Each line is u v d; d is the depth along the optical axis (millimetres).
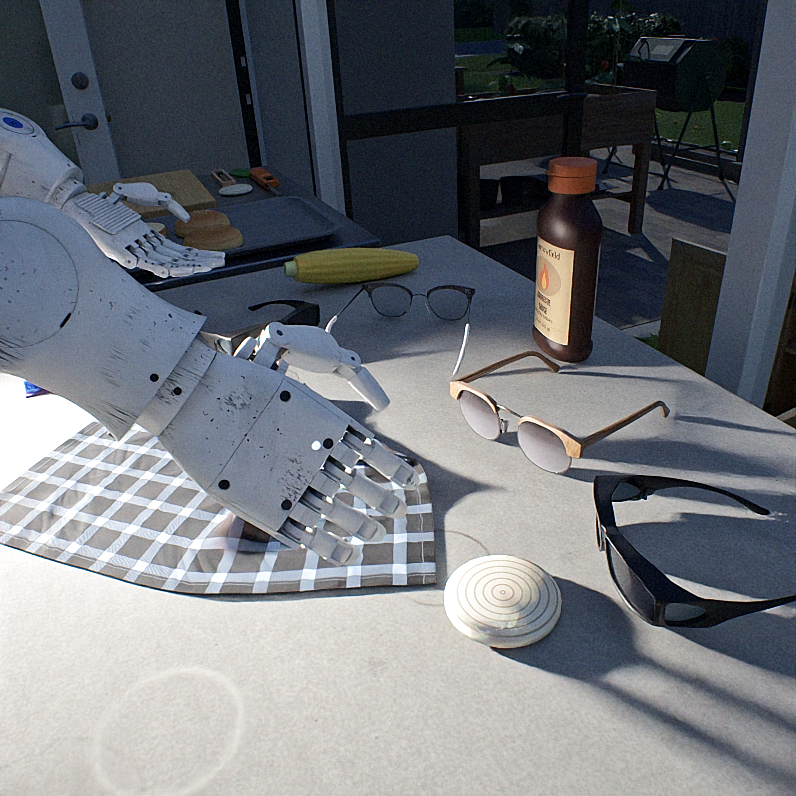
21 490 567
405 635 416
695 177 5085
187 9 2541
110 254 716
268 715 372
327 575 461
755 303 686
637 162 3769
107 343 298
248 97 2665
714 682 372
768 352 728
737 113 7582
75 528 520
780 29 580
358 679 390
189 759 351
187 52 2609
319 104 1839
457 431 610
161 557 487
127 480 572
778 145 614
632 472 543
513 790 327
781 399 2156
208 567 475
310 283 960
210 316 877
